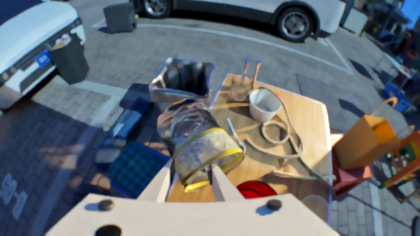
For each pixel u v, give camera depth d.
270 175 0.449
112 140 0.977
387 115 1.525
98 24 2.771
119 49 1.945
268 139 0.517
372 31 6.402
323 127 0.570
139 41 2.095
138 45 2.011
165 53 1.871
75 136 1.066
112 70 1.625
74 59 1.274
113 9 1.983
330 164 0.466
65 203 0.739
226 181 0.114
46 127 1.080
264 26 2.859
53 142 1.001
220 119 0.574
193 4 2.405
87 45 2.087
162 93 0.770
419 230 0.470
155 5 2.567
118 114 1.238
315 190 0.413
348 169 0.570
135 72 1.605
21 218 0.561
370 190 0.883
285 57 2.051
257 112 0.539
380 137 0.509
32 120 1.106
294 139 0.531
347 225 0.738
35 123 1.090
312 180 0.434
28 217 0.589
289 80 1.694
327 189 0.411
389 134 0.456
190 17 2.863
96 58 1.805
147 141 1.105
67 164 0.911
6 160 0.785
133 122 1.107
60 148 0.979
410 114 1.527
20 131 1.004
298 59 2.072
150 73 1.599
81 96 1.349
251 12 2.287
